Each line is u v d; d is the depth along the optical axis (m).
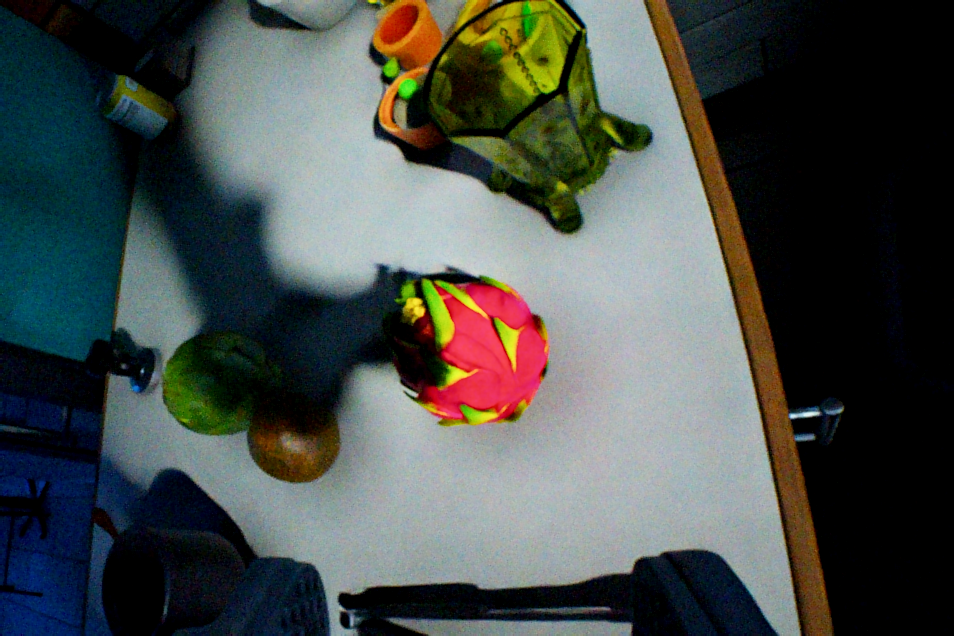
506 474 0.348
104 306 0.870
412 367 0.313
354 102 0.539
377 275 0.469
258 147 0.644
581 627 0.293
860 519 0.757
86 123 0.909
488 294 0.291
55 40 0.895
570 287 0.344
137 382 0.688
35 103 0.847
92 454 1.424
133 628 0.450
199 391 0.465
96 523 0.690
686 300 0.291
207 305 0.644
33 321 0.783
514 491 0.342
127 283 0.808
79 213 0.869
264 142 0.638
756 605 0.058
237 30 0.754
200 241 0.688
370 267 0.476
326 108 0.569
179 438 0.624
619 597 0.283
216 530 0.543
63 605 2.555
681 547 0.267
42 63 0.869
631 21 0.346
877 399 0.722
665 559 0.071
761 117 0.965
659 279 0.304
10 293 0.767
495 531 0.345
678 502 0.273
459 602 0.350
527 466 0.339
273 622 0.079
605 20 0.360
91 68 0.937
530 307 0.362
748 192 0.966
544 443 0.335
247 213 0.629
